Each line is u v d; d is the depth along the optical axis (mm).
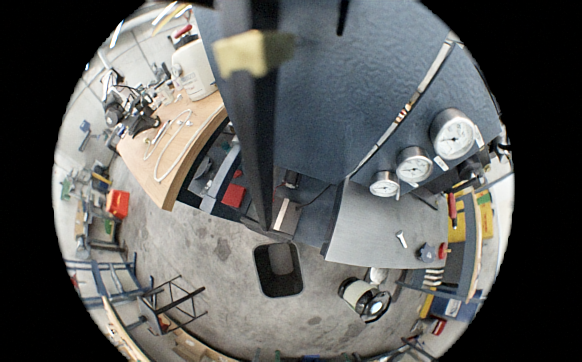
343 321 656
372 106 98
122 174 1328
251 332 631
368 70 62
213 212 264
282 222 652
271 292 595
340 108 123
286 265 926
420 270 504
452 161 60
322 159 238
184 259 895
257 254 689
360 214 237
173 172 221
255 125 58
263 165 94
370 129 128
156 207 1078
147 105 315
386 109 89
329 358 394
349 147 178
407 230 214
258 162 82
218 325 628
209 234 1010
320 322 683
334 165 240
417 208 232
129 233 886
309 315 729
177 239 965
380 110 96
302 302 793
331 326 646
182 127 277
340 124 147
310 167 281
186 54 139
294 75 102
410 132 91
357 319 639
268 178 120
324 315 716
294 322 700
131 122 169
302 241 773
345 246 216
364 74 68
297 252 635
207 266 897
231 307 749
